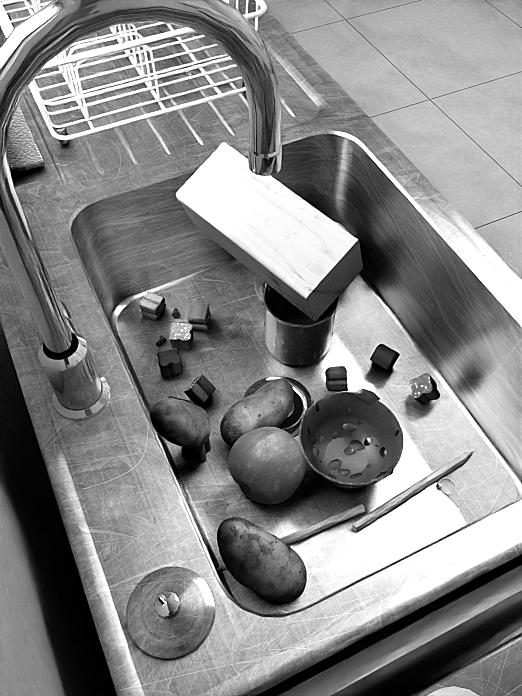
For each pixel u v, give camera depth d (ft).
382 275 2.945
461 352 2.579
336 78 7.923
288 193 2.429
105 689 2.451
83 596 2.833
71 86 2.918
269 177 2.462
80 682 2.016
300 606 2.223
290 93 3.014
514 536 1.782
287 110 2.937
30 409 2.014
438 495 2.455
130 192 2.617
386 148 2.748
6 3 3.324
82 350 1.831
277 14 8.790
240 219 2.440
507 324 2.281
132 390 2.057
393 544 2.347
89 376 1.896
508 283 2.315
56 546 2.609
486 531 1.794
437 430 2.614
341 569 2.295
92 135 2.835
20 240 1.457
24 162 2.666
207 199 2.490
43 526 2.475
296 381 2.743
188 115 2.917
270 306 2.793
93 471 1.897
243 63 1.380
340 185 2.992
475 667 1.604
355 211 2.986
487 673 1.596
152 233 2.811
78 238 2.572
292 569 2.143
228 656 1.611
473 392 2.589
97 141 2.811
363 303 2.994
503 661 1.612
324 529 2.379
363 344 2.860
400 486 2.475
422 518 2.403
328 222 2.368
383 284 2.962
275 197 2.435
